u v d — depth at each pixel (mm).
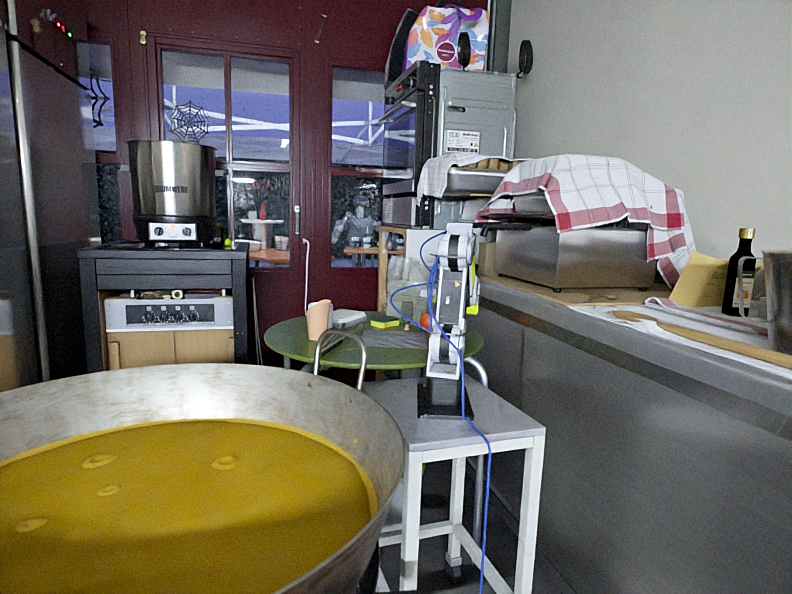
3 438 920
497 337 1694
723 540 843
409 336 1650
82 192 2227
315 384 1080
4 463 909
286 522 763
